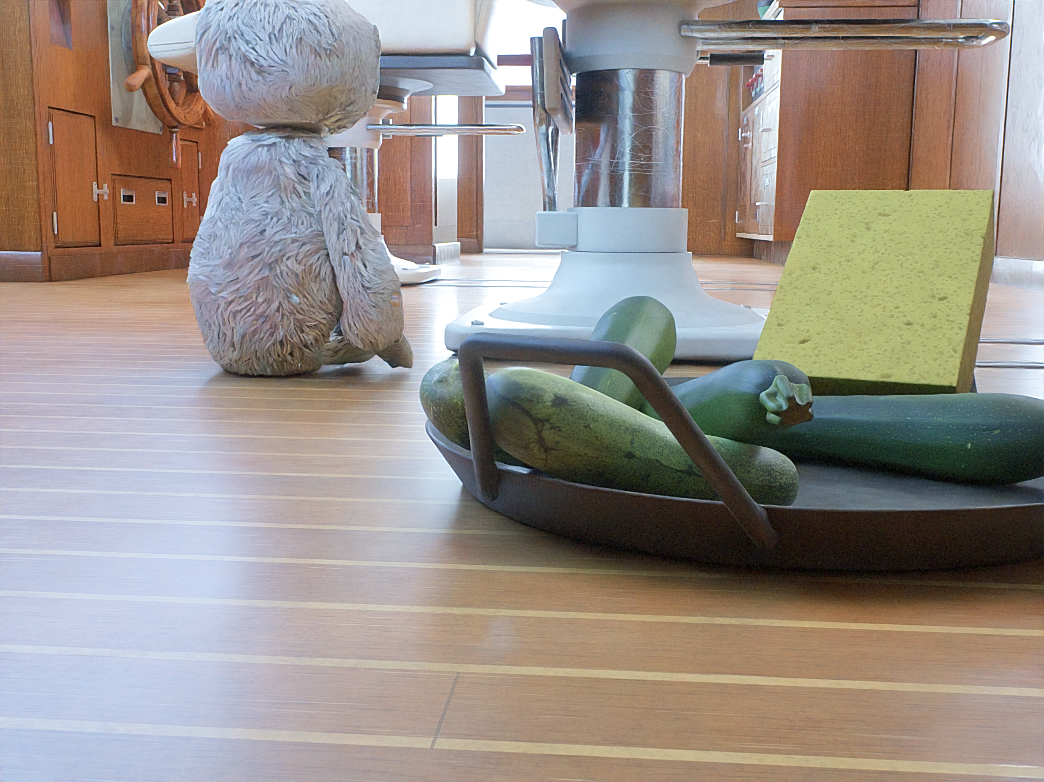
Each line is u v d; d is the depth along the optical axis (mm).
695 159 5282
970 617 434
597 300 1286
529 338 446
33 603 440
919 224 784
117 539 529
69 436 777
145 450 733
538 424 505
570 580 475
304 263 1035
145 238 3181
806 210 829
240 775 306
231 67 1006
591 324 1231
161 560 497
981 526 472
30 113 2575
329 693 359
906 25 1250
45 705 348
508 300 2168
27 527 548
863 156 3940
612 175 1300
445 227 4056
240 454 723
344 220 1026
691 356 1196
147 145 3188
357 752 319
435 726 336
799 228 817
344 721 339
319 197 1031
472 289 2509
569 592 459
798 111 3936
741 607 443
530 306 1315
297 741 326
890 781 306
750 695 361
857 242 789
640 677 374
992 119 3066
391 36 2425
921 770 312
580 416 509
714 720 342
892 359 704
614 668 381
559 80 1188
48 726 334
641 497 483
